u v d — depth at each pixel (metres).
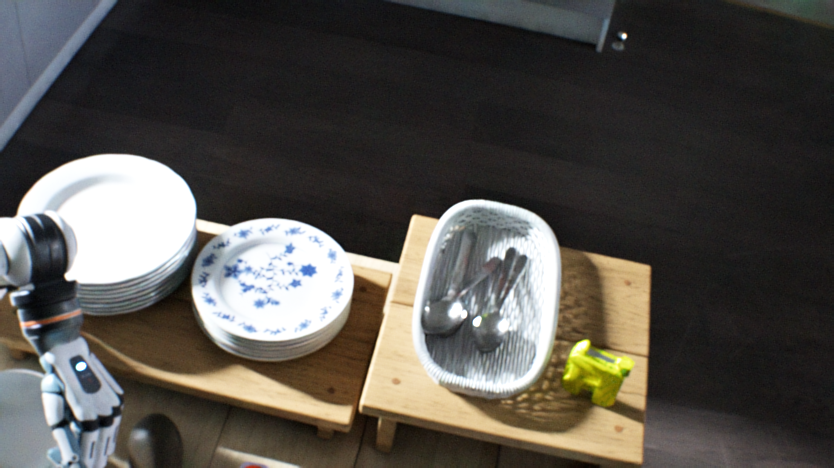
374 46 3.012
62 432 0.866
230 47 2.933
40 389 1.020
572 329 1.124
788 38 3.364
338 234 2.424
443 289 1.141
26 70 2.432
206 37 2.958
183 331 1.117
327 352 1.119
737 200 2.687
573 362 1.023
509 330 1.108
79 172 1.180
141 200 1.173
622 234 2.536
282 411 1.061
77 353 0.908
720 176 2.754
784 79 3.165
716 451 2.079
